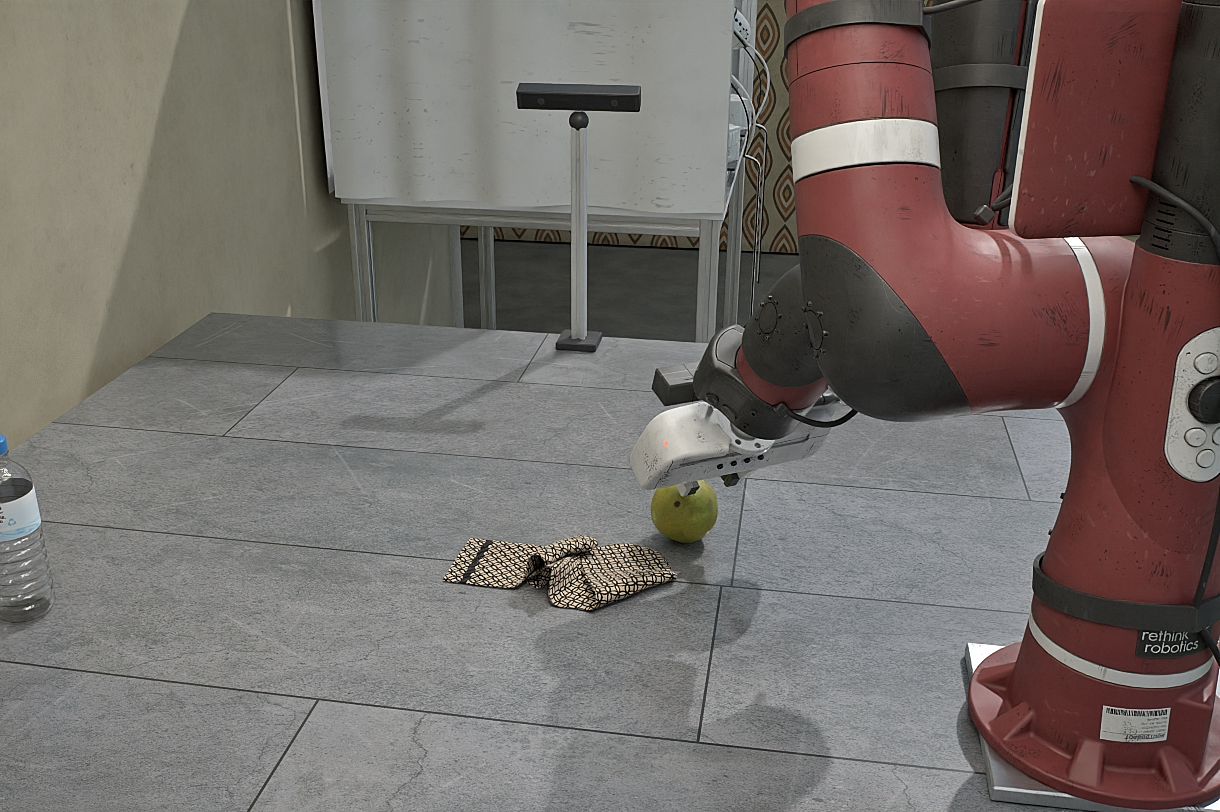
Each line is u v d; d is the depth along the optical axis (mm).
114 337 1778
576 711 997
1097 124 781
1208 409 801
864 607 1146
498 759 941
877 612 1138
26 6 1515
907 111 840
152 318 1885
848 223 840
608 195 2418
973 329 829
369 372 1696
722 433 1115
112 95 1728
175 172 1926
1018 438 1505
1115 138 787
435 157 2434
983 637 1100
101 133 1707
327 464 1423
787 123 5132
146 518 1297
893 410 861
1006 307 832
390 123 2431
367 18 2347
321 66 2437
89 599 1148
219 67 2052
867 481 1392
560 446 1474
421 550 1239
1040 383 856
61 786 906
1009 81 963
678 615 1131
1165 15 761
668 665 1058
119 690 1017
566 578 1169
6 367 1526
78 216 1664
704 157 2347
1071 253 853
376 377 1679
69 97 1623
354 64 2376
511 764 936
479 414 1563
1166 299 798
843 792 909
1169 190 780
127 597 1152
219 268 2104
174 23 1890
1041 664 922
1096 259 852
